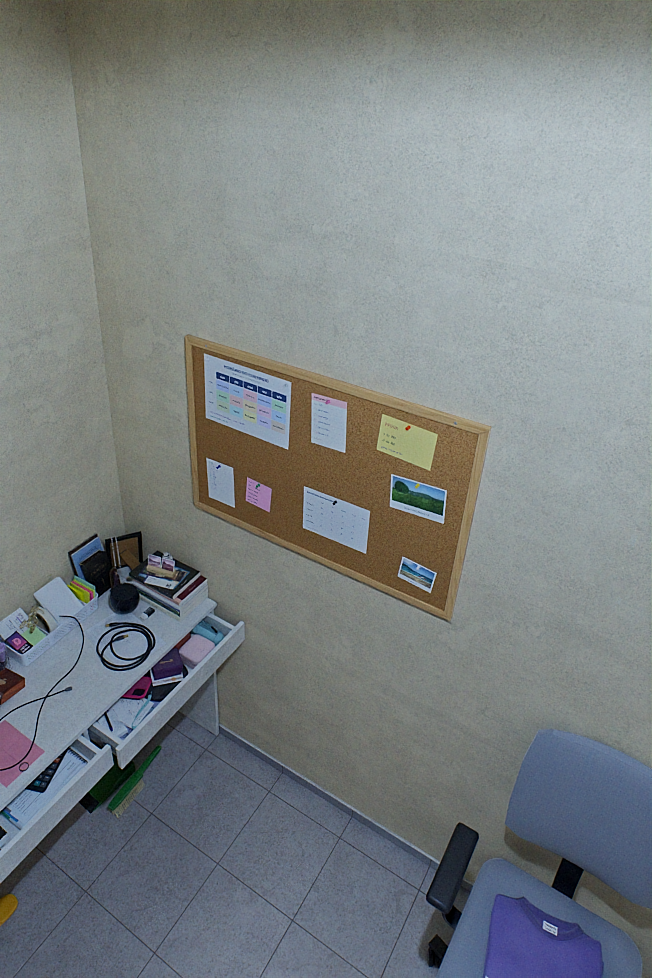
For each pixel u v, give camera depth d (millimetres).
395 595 1845
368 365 1612
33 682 2019
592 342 1301
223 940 2084
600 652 1575
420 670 1938
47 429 2043
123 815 2415
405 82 1297
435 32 1230
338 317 1603
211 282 1779
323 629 2103
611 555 1460
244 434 1923
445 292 1428
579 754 1654
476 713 1883
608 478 1394
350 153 1419
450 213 1353
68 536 2257
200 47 1512
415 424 1589
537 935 1695
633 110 1111
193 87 1565
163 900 2176
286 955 2055
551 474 1462
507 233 1307
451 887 1635
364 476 1740
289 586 2109
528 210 1268
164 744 2672
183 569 2341
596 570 1495
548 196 1238
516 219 1287
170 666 2127
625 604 1489
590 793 1672
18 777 1754
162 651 2145
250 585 2218
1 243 1726
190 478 2163
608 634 1544
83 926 2103
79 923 2110
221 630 2323
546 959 1647
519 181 1256
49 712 1930
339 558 1914
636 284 1216
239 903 2177
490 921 1720
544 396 1400
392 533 1766
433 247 1402
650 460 1330
